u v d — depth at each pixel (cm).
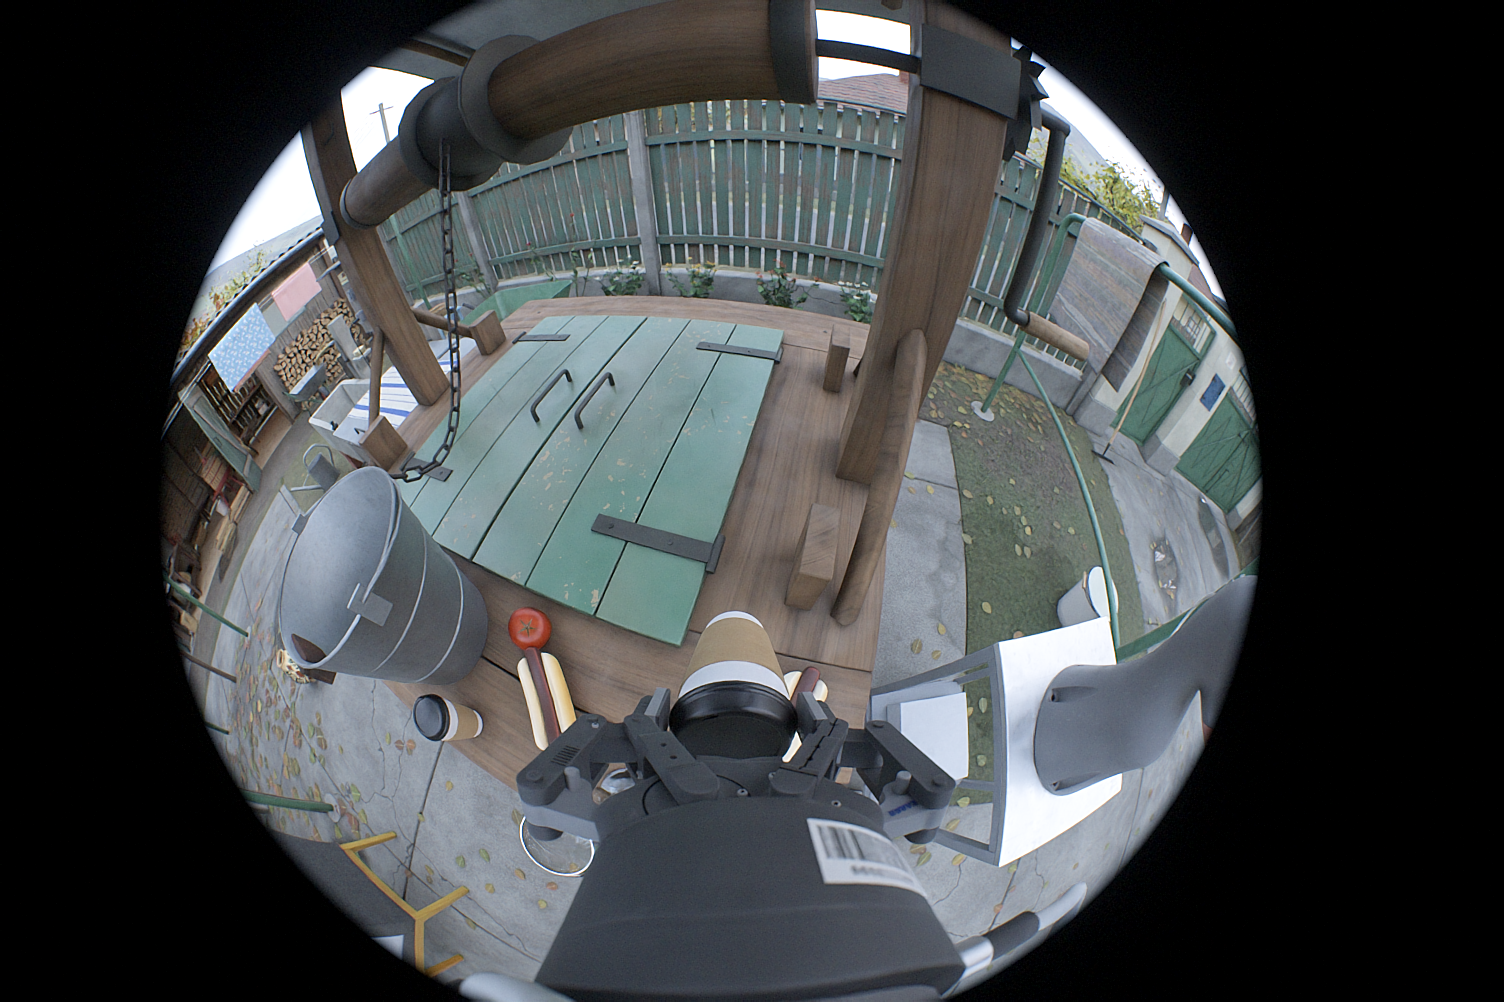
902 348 37.0
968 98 10.5
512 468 63.2
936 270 28.3
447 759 93.9
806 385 76.6
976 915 40.6
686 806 5.3
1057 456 170.8
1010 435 181.6
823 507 44.1
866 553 43.0
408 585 29.1
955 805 78.7
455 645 38.3
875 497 41.9
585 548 52.9
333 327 118.8
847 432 55.5
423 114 15.3
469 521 56.6
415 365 73.3
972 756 88.6
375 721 96.6
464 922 44.8
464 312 318.4
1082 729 23.1
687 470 60.6
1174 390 110.0
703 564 50.8
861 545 43.7
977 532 144.3
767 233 202.0
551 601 50.7
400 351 66.7
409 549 30.4
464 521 56.7
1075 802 20.8
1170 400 119.0
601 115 23.9
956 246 25.0
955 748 70.1
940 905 50.9
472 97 14.9
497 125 20.9
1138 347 54.9
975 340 201.3
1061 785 23.2
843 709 40.2
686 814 5.0
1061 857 41.1
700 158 164.0
